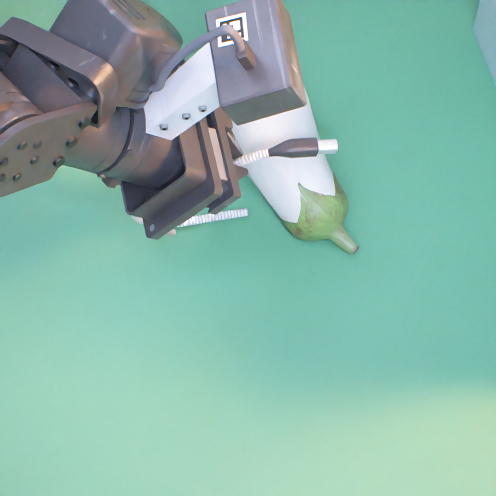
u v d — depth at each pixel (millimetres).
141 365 981
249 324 992
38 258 1015
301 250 1014
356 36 1086
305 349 984
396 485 944
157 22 826
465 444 955
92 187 1037
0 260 1015
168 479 948
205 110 828
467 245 1014
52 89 786
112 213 1029
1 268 1012
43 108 790
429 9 1095
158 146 862
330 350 984
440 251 1012
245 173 941
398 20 1091
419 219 1023
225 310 997
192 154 868
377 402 968
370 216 1024
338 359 981
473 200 1028
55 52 780
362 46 1082
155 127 848
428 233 1018
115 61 779
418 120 1056
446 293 999
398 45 1082
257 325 992
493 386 971
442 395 969
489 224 1020
